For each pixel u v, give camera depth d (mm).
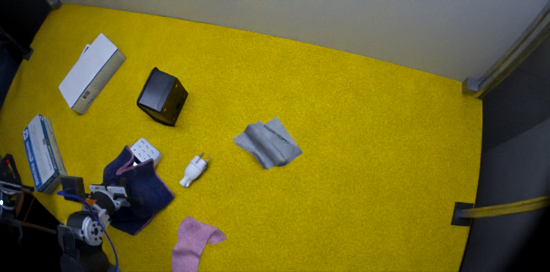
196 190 607
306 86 700
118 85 761
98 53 745
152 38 824
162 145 665
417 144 599
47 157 603
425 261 464
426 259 466
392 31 595
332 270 493
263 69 734
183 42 802
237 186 605
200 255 533
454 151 575
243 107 692
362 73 700
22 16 1486
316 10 624
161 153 656
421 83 668
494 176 1050
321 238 532
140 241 551
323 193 579
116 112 720
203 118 689
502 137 1006
